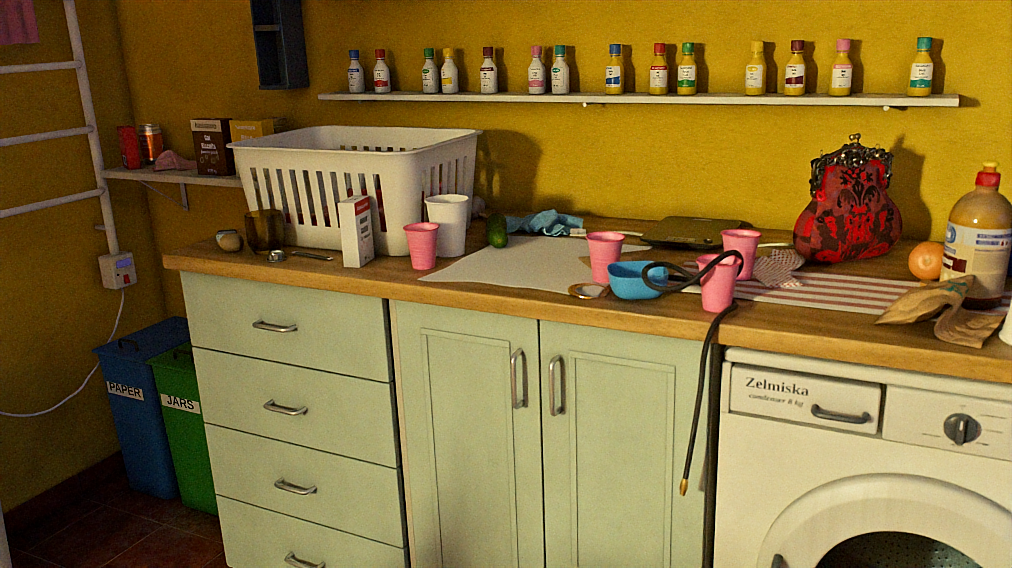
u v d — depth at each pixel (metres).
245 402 1.836
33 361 2.376
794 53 1.632
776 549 1.323
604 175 1.946
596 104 1.906
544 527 1.565
